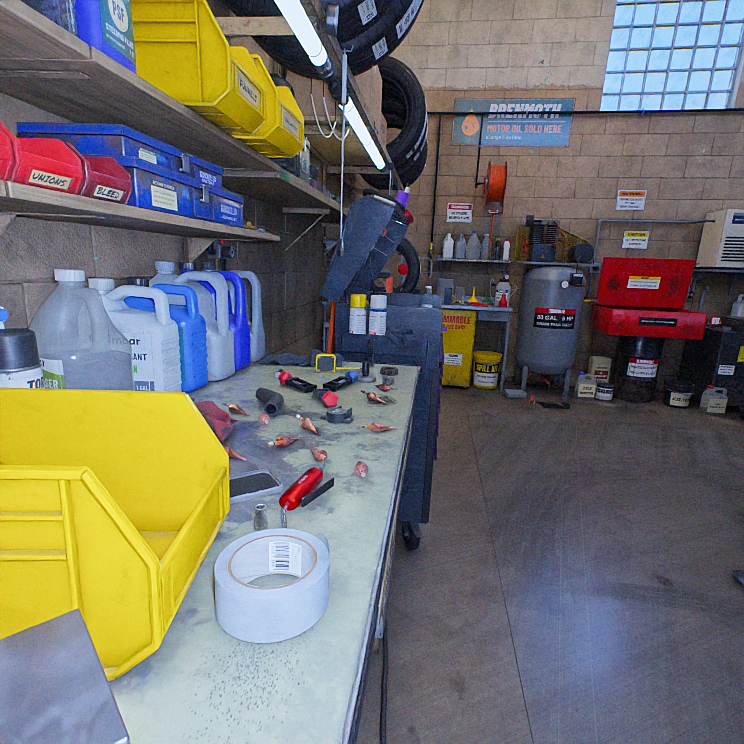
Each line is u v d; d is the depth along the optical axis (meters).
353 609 0.463
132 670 0.389
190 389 1.167
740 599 1.947
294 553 0.501
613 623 1.773
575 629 1.733
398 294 2.742
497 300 4.913
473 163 4.984
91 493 0.349
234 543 0.485
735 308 4.843
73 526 0.353
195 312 1.158
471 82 4.823
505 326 5.310
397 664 1.545
